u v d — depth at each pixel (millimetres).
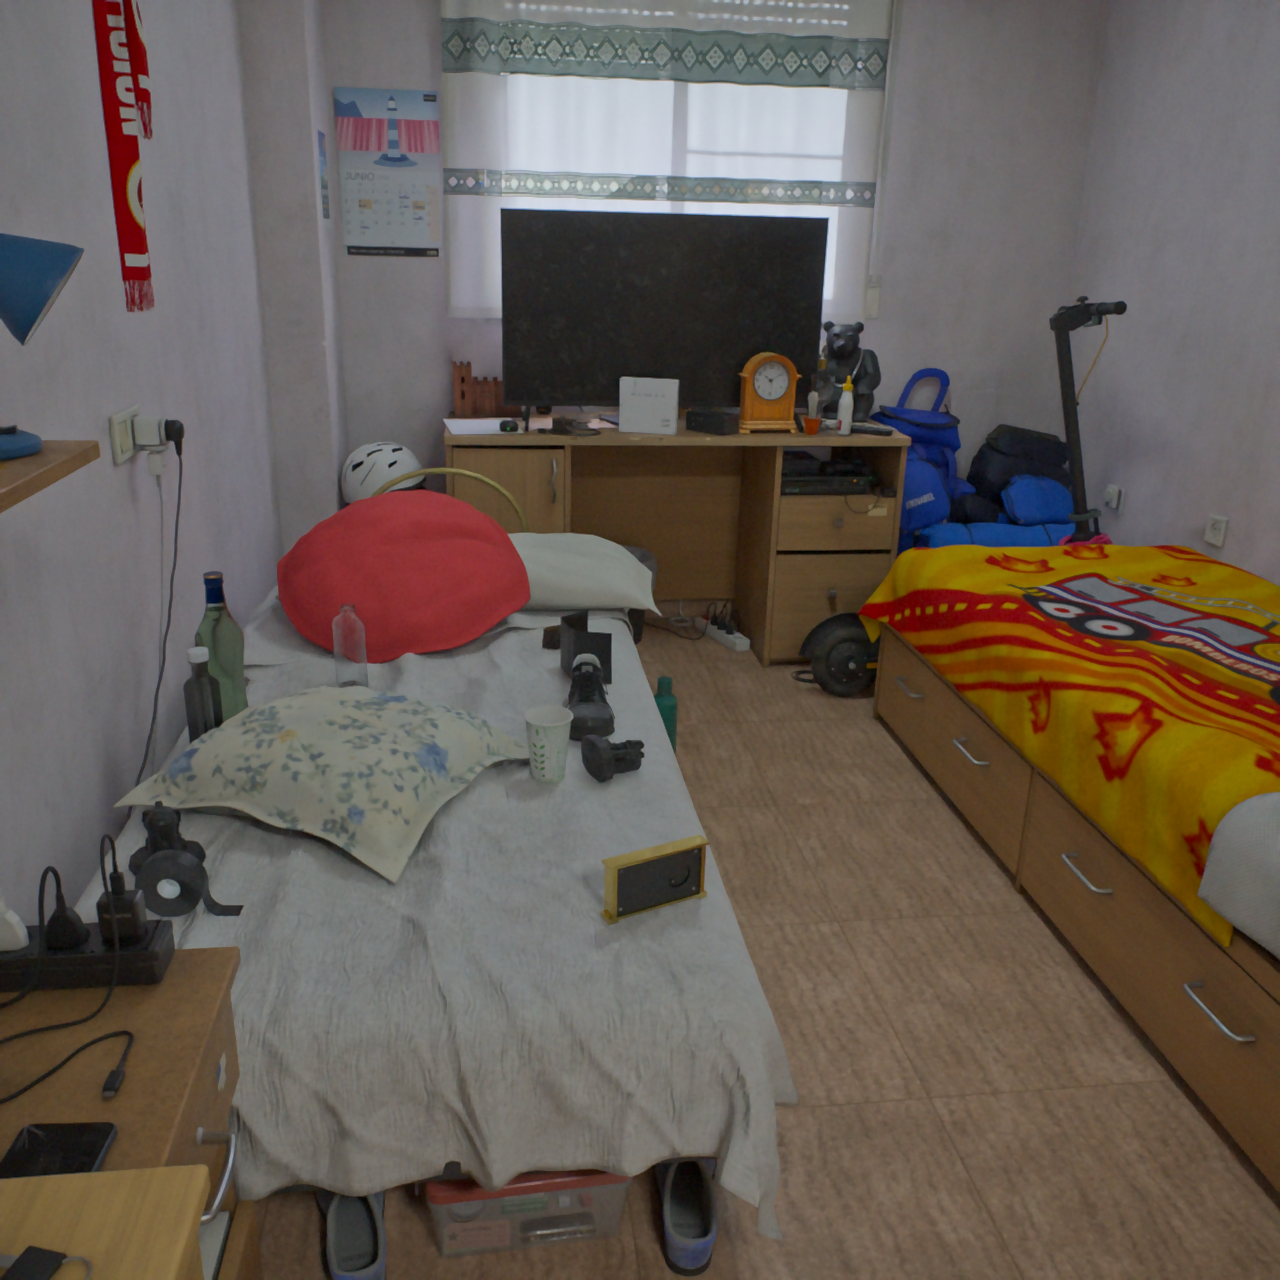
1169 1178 1664
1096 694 2113
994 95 3665
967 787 2632
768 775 2901
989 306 3890
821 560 3547
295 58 3048
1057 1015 2014
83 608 1772
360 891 1524
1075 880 2149
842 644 3367
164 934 1087
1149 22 3404
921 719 2907
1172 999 1847
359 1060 1266
